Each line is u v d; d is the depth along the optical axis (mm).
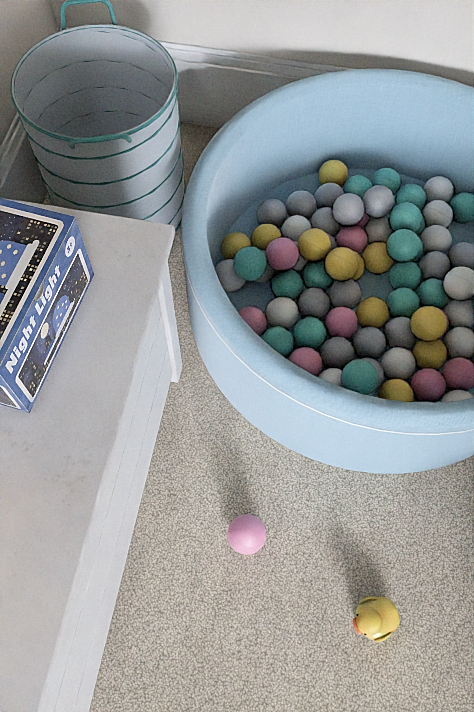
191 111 1576
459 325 1316
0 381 697
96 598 914
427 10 1255
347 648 1093
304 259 1365
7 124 1291
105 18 1402
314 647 1092
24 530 718
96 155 1145
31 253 733
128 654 1080
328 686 1067
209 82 1487
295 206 1419
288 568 1149
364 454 1131
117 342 825
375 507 1201
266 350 1029
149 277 869
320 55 1391
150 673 1068
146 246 892
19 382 728
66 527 721
